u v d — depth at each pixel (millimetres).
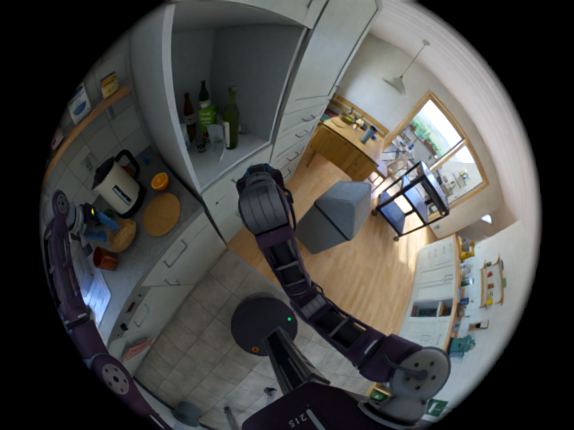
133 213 338
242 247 1306
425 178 1098
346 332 212
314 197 1795
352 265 1559
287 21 133
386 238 1916
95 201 249
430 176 1190
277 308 944
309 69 389
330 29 194
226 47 291
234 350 868
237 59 347
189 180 437
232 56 335
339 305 1319
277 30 196
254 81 429
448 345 464
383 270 1663
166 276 482
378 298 1469
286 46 254
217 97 580
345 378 903
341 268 1505
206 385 557
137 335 310
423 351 79
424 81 834
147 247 332
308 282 282
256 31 208
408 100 1314
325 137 1399
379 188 2385
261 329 841
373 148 1439
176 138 247
